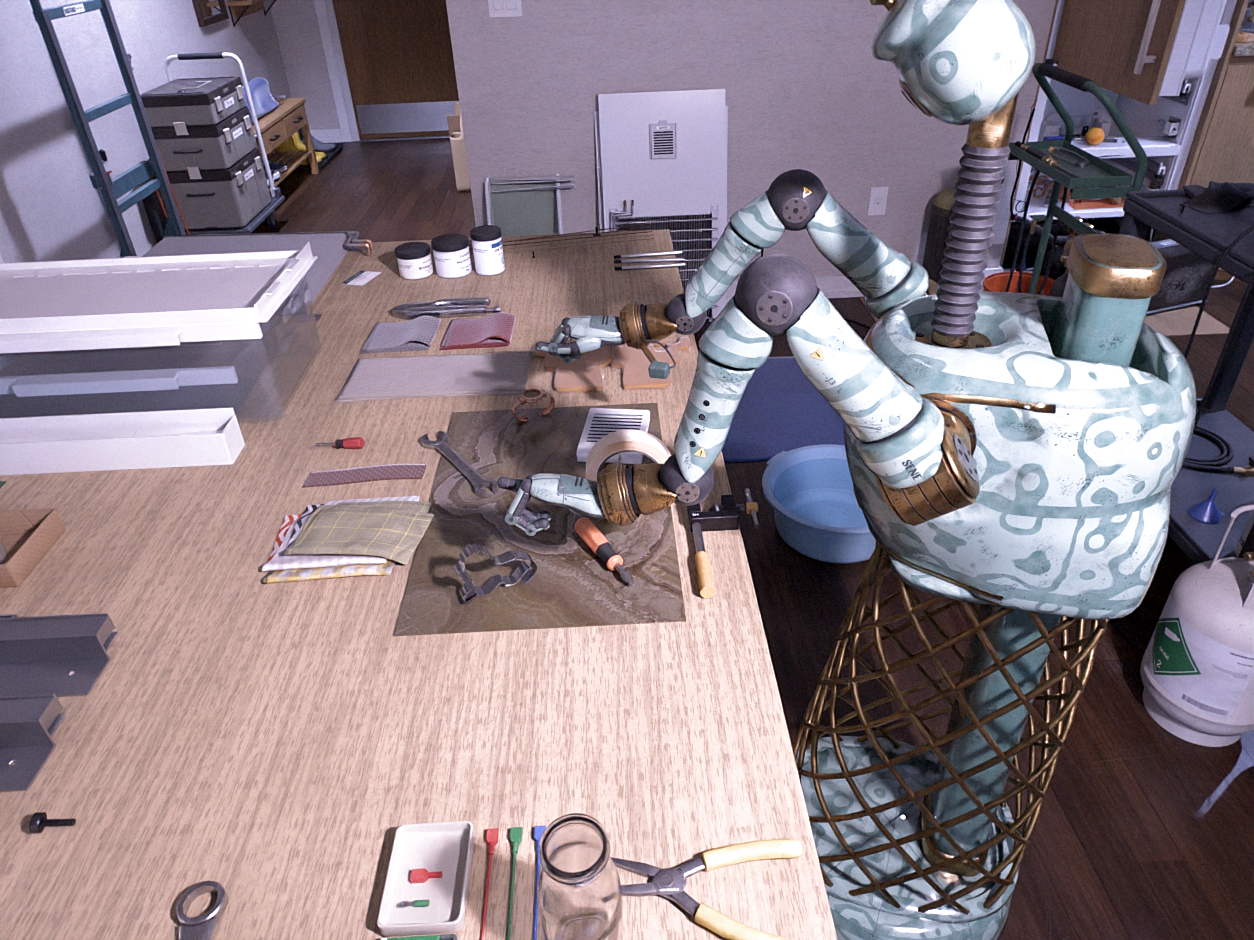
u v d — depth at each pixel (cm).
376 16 589.8
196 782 77.5
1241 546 186.0
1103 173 227.7
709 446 82.8
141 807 75.6
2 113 318.2
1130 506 86.6
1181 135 342.7
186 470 120.9
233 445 122.3
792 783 75.5
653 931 65.1
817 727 123.7
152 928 66.5
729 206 343.1
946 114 76.3
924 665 191.1
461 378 140.4
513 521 90.8
